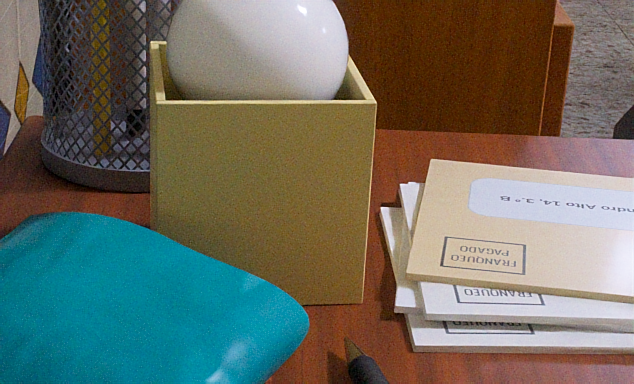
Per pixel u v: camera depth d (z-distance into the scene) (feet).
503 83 2.382
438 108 2.401
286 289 1.432
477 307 1.402
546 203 1.654
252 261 1.412
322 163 1.376
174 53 1.382
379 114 2.404
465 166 1.760
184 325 1.206
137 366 1.145
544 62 2.366
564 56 2.434
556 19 2.435
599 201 1.669
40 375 1.145
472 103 2.397
